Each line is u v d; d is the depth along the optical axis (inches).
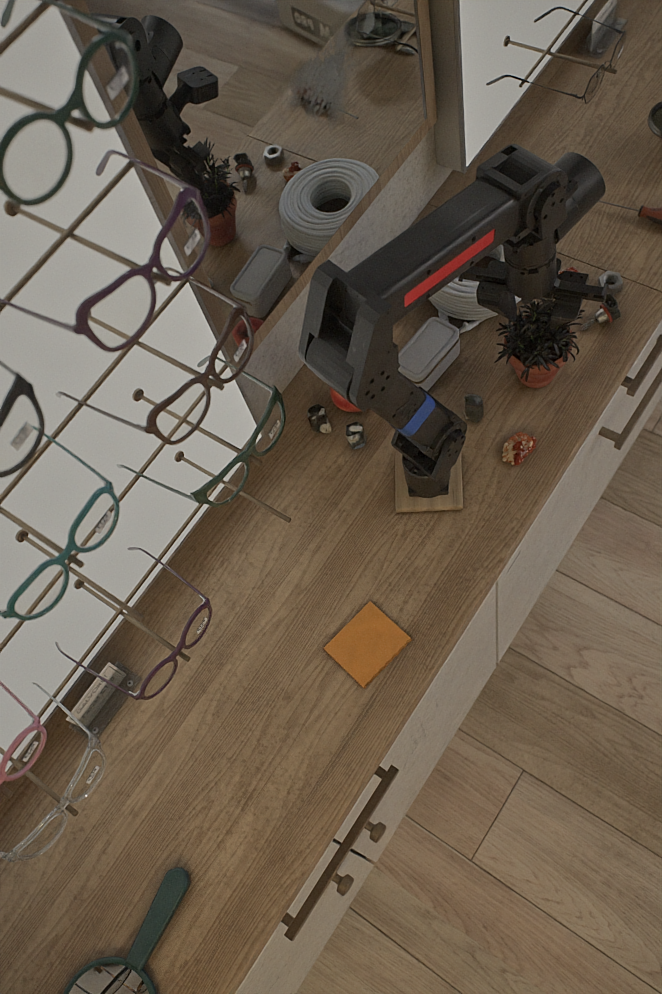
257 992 48.89
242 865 39.90
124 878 40.59
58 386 32.44
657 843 63.73
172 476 41.62
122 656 45.41
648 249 50.38
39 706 41.31
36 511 34.67
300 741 41.84
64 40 25.92
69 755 43.63
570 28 55.81
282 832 40.20
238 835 40.50
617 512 75.13
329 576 45.23
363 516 46.36
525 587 61.18
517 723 69.13
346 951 64.37
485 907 63.96
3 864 41.89
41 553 36.15
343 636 43.54
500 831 65.99
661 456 76.61
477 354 49.42
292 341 49.07
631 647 70.06
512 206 32.54
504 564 44.46
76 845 41.65
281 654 43.89
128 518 40.20
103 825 41.82
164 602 46.30
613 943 61.55
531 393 47.71
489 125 52.56
